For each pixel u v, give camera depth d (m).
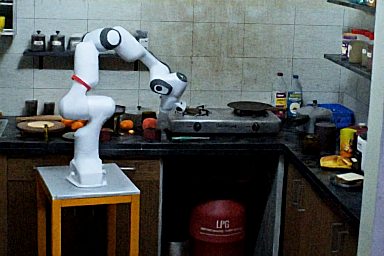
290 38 4.573
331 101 4.664
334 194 3.168
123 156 3.925
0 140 3.834
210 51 4.517
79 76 3.488
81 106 3.459
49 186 3.420
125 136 4.030
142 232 3.997
